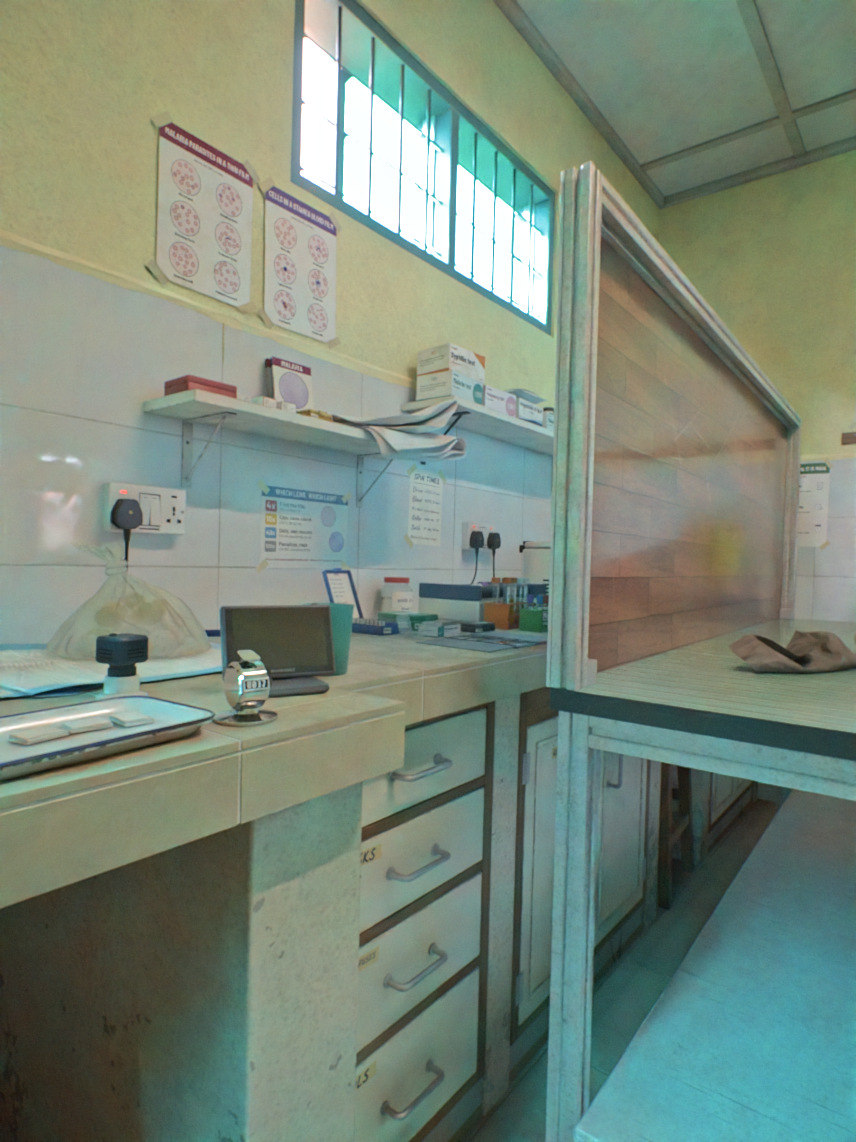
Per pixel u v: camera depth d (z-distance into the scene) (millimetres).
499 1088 1272
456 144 1971
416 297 1833
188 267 1284
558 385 945
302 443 1507
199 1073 703
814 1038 1133
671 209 3235
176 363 1266
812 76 2412
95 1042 849
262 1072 666
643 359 1212
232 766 567
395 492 1776
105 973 831
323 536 1575
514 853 1286
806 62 2346
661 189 3165
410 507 1825
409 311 1811
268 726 622
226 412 1189
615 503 1128
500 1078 1274
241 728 612
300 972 702
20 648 977
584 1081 965
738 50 2300
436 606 1720
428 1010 1084
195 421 1273
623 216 1030
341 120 1818
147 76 1213
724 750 821
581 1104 967
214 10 1314
